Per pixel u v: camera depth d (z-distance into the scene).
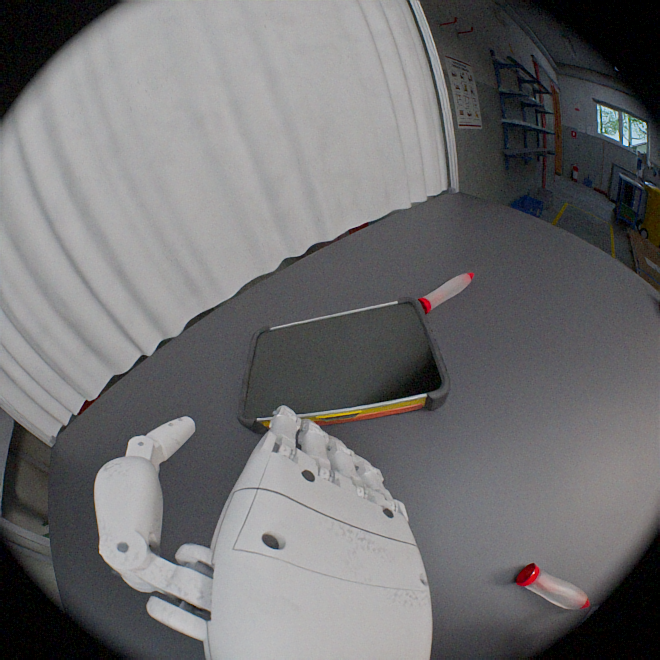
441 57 0.700
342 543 0.052
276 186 0.417
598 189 2.382
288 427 0.118
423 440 0.211
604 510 0.070
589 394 0.162
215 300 0.475
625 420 0.113
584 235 1.537
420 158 0.525
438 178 0.608
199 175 0.338
